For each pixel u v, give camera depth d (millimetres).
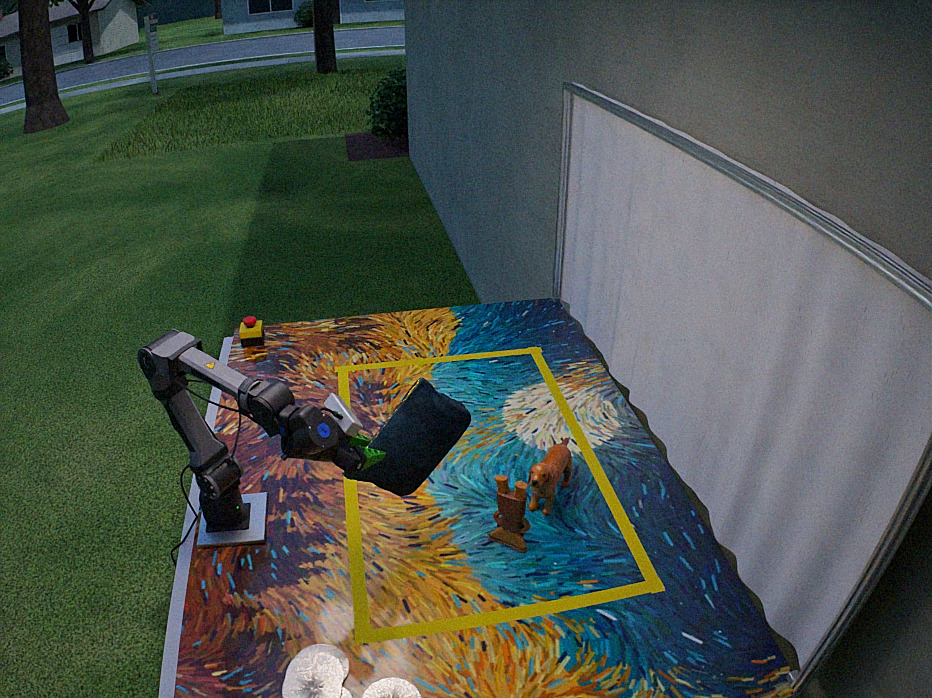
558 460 1364
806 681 933
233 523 1316
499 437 1598
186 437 1227
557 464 1356
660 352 1531
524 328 2055
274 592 1193
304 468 1505
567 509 1383
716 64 1226
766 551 1109
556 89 2204
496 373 1840
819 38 898
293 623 1133
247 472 1491
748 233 1103
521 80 2595
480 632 1120
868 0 752
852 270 832
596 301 1914
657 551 1269
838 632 850
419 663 1064
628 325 1694
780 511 1060
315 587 1207
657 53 1463
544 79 2313
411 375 1837
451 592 1199
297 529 1339
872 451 825
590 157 1816
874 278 795
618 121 1591
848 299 849
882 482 812
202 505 1284
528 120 2578
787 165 1064
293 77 12962
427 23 4771
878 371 799
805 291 955
